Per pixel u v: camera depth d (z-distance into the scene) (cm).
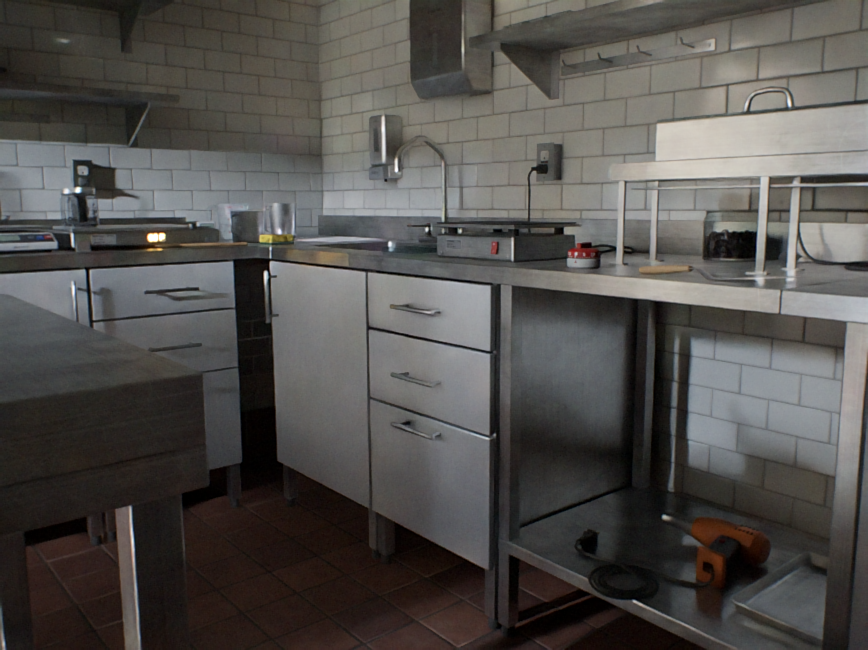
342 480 233.4
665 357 215.8
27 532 247.9
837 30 172.5
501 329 176.4
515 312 174.3
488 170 262.5
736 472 202.5
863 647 118.9
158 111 295.3
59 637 187.7
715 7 182.8
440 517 197.8
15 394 57.0
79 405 58.2
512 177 254.2
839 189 175.6
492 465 182.1
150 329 238.8
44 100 264.7
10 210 267.2
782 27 181.8
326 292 229.6
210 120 308.8
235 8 310.0
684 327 210.2
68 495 58.4
